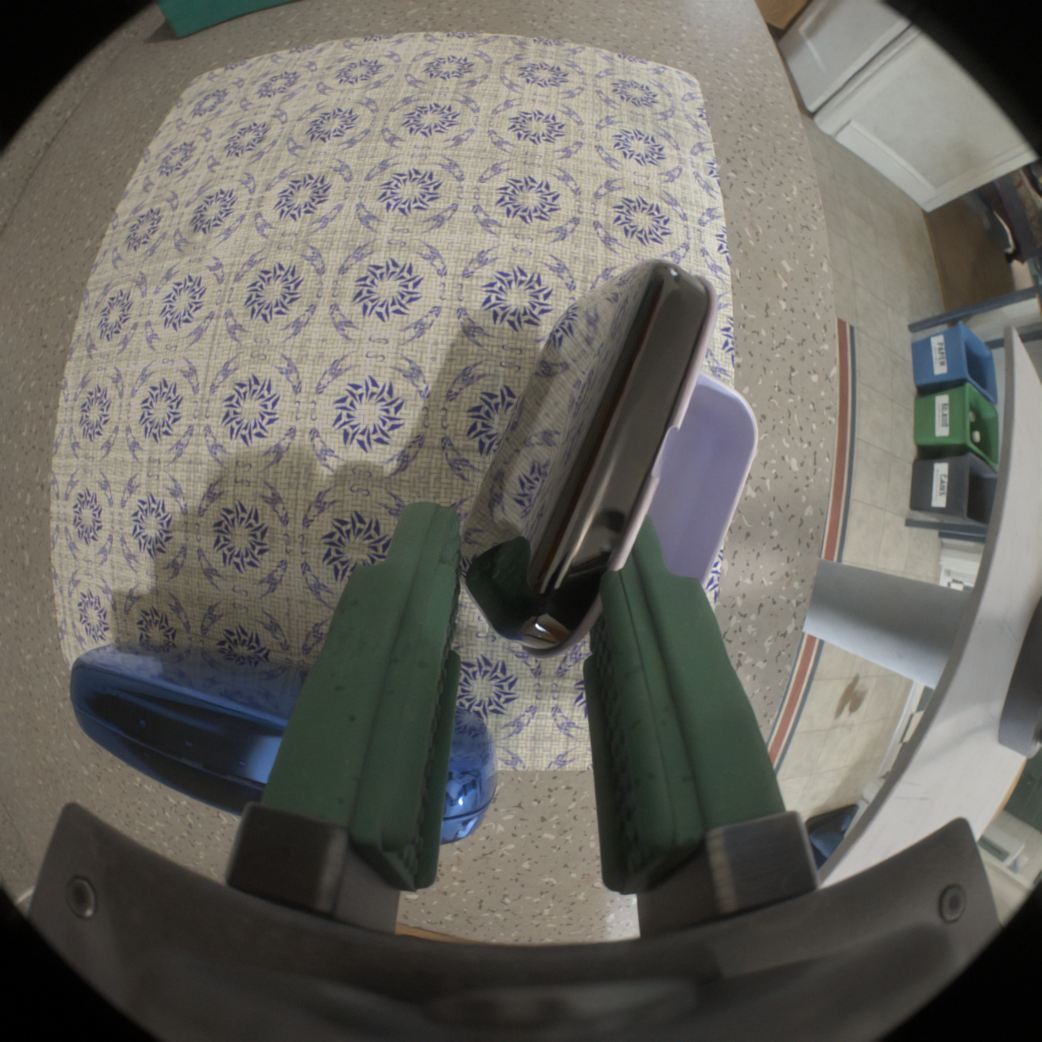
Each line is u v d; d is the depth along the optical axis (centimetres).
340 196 14.5
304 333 14.9
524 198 15.3
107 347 13.7
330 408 15.2
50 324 13.0
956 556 115.5
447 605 6.9
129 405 14.1
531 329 15.7
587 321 9.6
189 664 11.2
